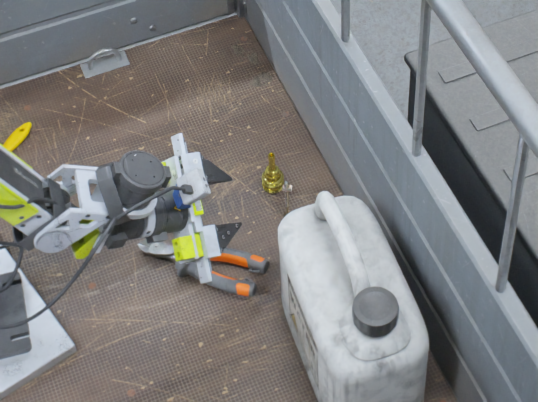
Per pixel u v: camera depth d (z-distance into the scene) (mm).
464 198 1809
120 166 1604
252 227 1887
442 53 1857
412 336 1547
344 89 1751
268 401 1695
